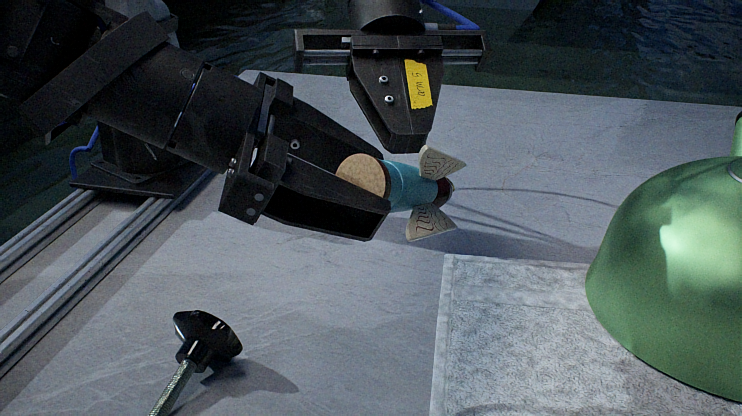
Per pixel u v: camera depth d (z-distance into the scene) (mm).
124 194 835
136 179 800
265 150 391
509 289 656
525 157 924
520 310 627
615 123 1027
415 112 511
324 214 427
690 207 558
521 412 519
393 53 532
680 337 540
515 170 889
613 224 624
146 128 402
